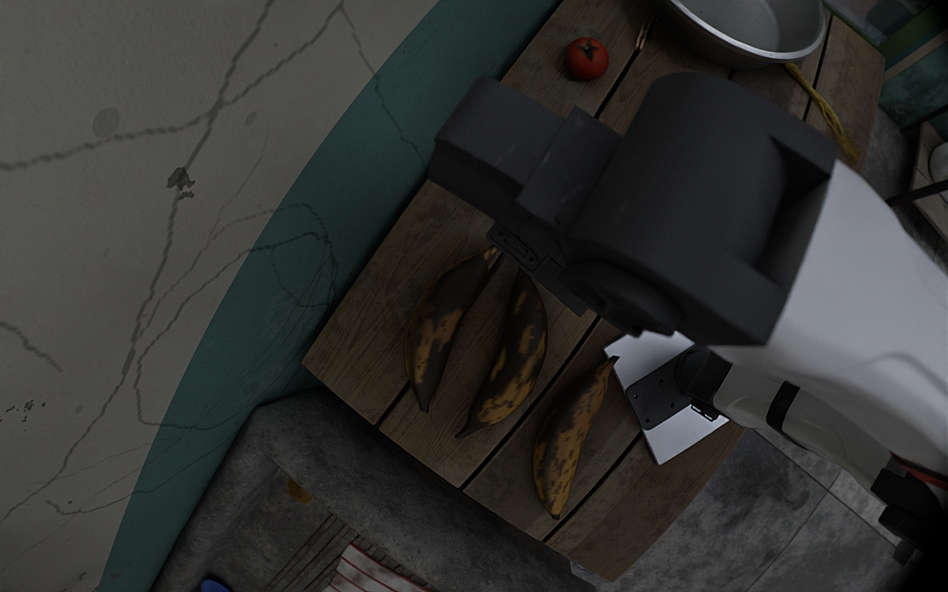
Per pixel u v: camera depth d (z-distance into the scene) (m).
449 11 0.357
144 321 0.264
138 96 0.165
